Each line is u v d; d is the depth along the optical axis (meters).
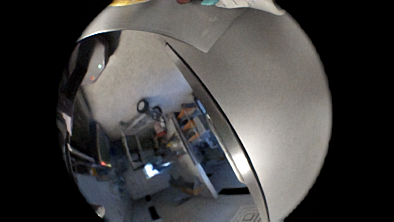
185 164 2.108
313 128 0.055
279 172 0.130
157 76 1.157
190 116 2.497
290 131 0.121
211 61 0.269
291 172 0.093
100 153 0.784
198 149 4.995
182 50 0.369
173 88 1.582
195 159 1.896
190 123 2.030
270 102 0.162
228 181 2.056
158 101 1.681
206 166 5.004
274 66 0.132
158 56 0.881
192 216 0.985
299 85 0.087
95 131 0.871
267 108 0.170
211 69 0.276
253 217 0.342
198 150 4.953
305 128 0.081
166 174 4.162
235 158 0.254
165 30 0.108
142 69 0.915
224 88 0.255
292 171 0.091
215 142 4.314
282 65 0.112
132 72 0.857
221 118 0.281
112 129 1.476
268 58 0.137
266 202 0.131
